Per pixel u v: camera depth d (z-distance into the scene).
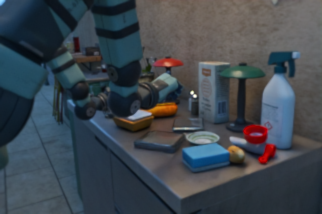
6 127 0.344
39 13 0.354
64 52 0.824
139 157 0.751
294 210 0.774
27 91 0.359
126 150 0.800
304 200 0.790
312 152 0.763
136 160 0.737
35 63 0.370
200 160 0.659
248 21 0.982
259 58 0.964
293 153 0.747
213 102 0.994
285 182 0.726
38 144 3.342
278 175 0.705
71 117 1.965
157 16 1.527
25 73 0.352
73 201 2.147
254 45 0.974
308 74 0.817
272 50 0.913
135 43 0.515
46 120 4.324
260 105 0.990
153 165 0.702
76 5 0.392
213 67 0.966
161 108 1.096
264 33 0.931
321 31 0.766
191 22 1.269
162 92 0.658
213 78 0.974
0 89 0.335
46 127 3.976
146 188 0.759
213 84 0.979
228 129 0.942
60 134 3.668
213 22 1.141
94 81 1.654
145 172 0.691
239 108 0.935
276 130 0.769
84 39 2.895
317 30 0.775
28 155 3.033
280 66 0.753
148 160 0.731
